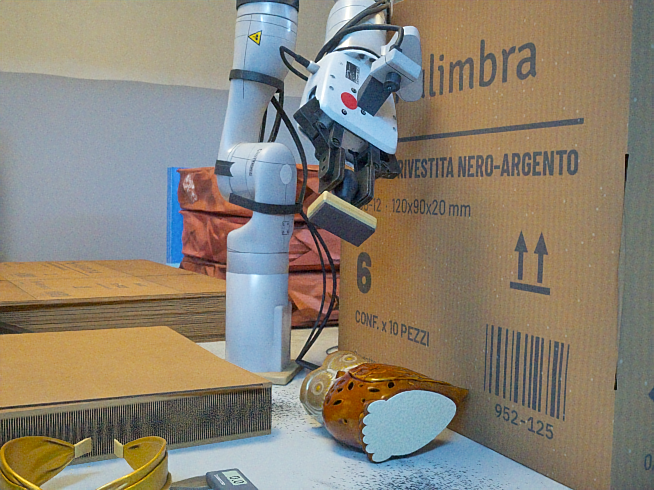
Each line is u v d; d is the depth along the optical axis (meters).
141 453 0.679
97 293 1.338
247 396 0.851
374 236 1.065
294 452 0.811
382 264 1.045
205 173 1.823
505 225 0.807
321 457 0.797
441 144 0.915
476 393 0.855
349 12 0.864
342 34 0.812
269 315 1.118
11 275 1.582
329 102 0.758
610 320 0.681
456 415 0.890
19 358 0.936
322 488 0.712
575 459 0.716
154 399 0.795
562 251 0.733
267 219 1.101
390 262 1.026
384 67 0.754
